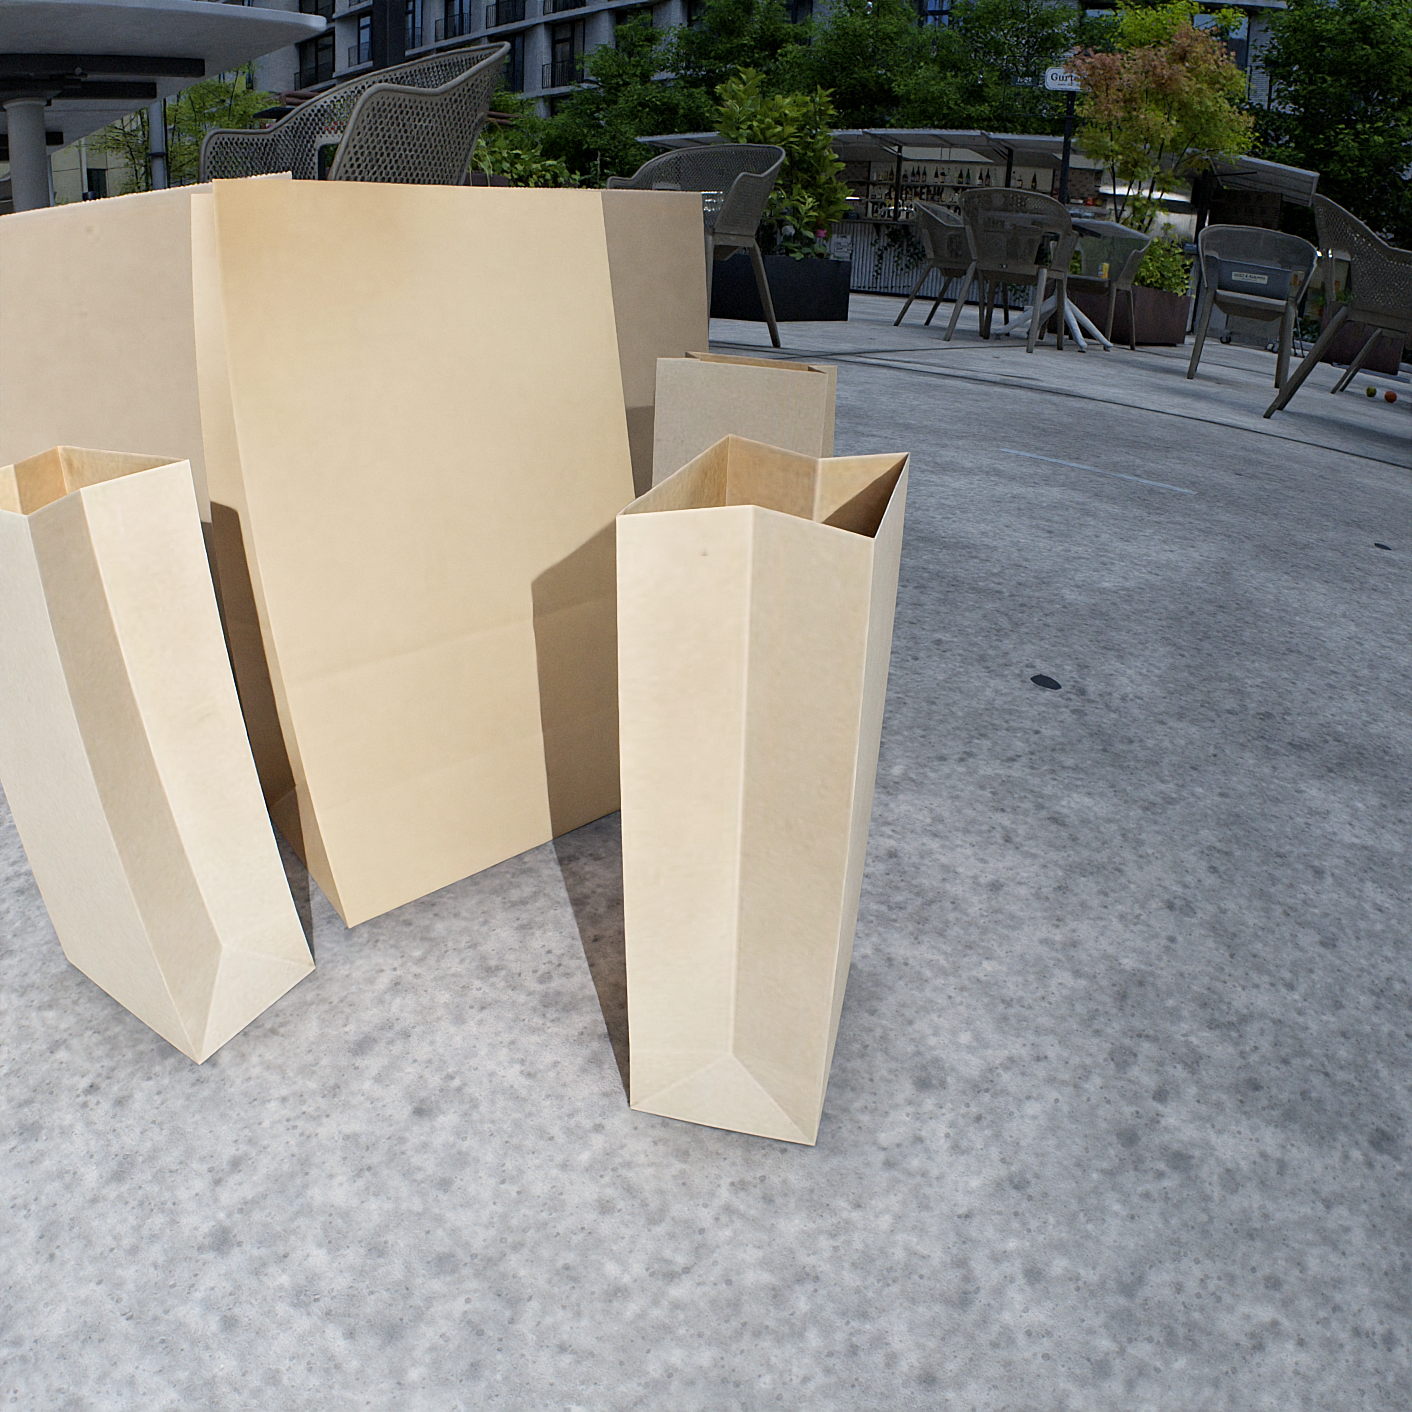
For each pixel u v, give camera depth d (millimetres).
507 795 501
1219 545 1198
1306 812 577
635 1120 355
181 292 518
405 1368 249
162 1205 290
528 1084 368
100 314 510
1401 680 797
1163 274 6132
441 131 1473
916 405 2192
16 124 1045
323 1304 266
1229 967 439
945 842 543
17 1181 284
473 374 431
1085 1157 337
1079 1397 244
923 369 3020
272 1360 243
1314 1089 359
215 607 328
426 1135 339
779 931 306
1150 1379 247
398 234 386
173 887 339
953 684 744
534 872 503
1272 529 1317
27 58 957
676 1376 255
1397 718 717
